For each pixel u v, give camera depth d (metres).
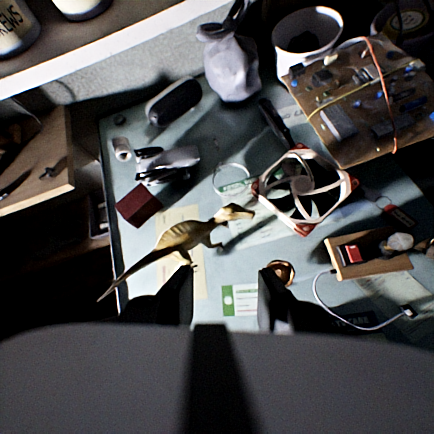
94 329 0.050
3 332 1.355
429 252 0.331
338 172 0.416
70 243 0.844
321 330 0.063
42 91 0.551
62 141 0.539
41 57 0.305
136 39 0.303
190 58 0.576
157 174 0.461
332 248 0.372
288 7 0.493
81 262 1.216
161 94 0.521
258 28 0.562
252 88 0.507
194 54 0.571
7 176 0.533
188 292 0.110
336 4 0.538
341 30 0.447
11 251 0.866
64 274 1.212
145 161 0.484
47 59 0.301
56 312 1.331
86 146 0.720
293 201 0.416
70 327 0.051
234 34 0.474
